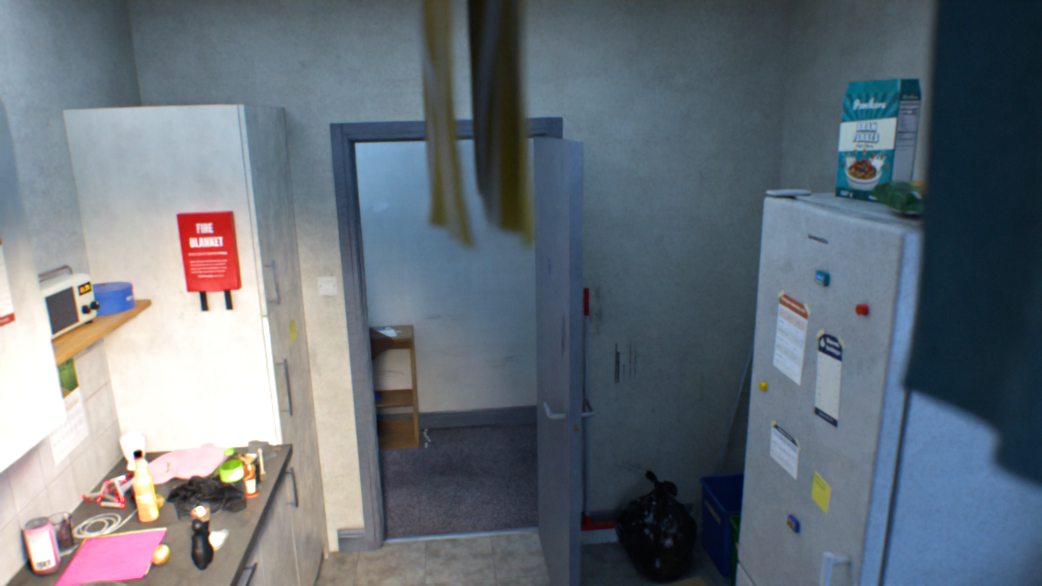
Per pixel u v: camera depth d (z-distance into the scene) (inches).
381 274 176.05
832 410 62.83
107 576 71.06
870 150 66.13
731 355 131.96
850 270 59.10
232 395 98.31
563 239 93.42
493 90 17.61
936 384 12.47
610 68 116.44
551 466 114.97
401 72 113.39
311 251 119.32
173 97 110.93
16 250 55.89
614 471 135.81
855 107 67.61
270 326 97.51
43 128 82.35
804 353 67.48
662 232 124.52
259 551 86.23
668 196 122.96
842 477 61.72
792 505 71.20
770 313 74.25
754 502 80.30
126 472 93.40
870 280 56.34
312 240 118.86
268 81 111.74
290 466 105.31
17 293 55.76
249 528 79.86
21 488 74.29
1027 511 59.78
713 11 115.69
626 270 125.66
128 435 95.12
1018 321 10.92
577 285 90.74
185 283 93.71
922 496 58.23
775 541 75.35
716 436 136.06
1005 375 11.09
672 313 128.63
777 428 73.72
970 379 11.82
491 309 181.18
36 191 80.38
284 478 101.15
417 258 175.91
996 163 11.06
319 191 116.91
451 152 14.21
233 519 81.75
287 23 109.83
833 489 63.28
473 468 165.20
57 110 85.62
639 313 128.00
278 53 110.82
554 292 103.23
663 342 129.92
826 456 64.26
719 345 131.19
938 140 11.85
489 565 128.94
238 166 90.56
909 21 87.56
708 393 133.52
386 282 176.69
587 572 126.21
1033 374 9.37
